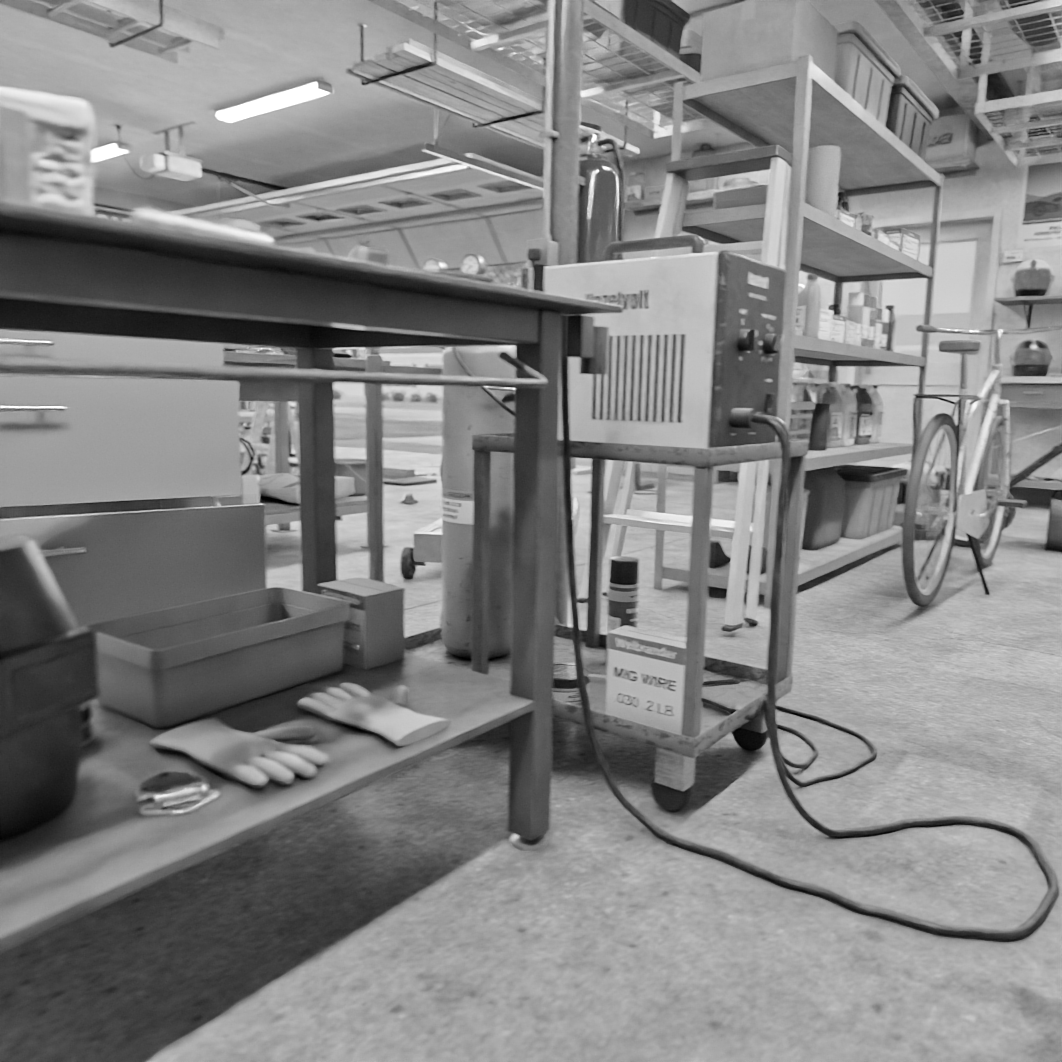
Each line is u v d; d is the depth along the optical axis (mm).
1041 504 6303
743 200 3014
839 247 3626
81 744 992
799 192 2807
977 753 1821
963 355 3101
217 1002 1040
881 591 3342
